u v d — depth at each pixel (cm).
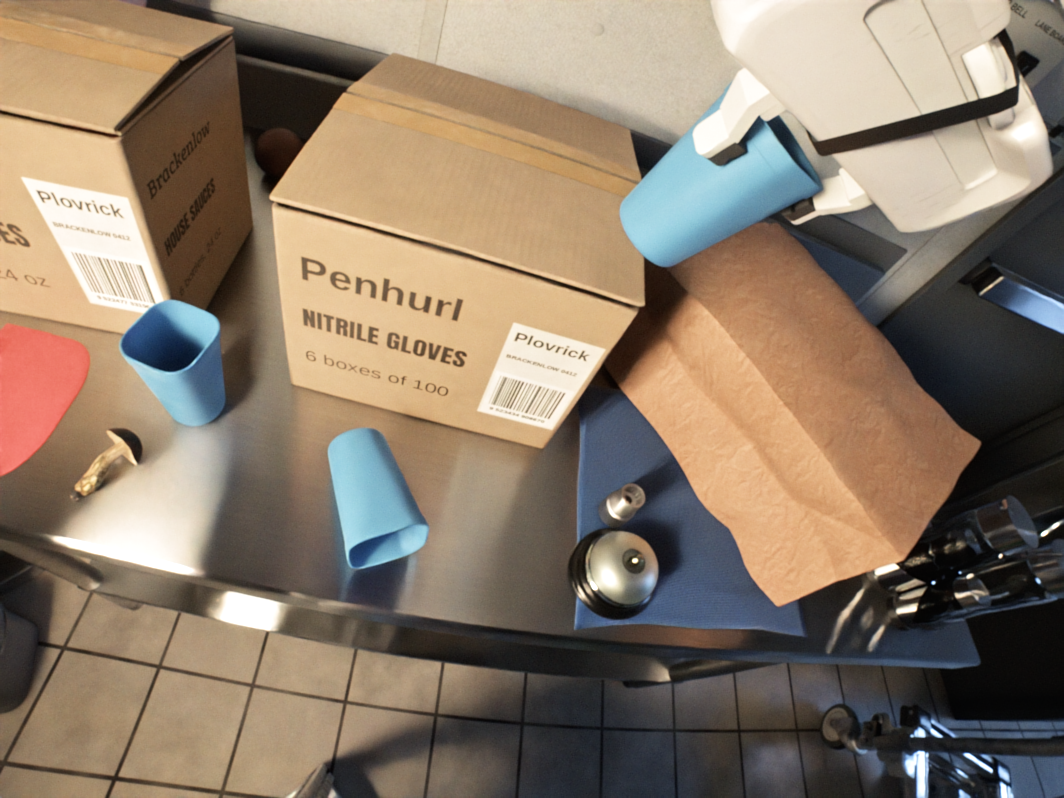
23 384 38.0
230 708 94.6
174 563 34.8
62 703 85.7
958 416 132.7
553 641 40.6
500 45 60.4
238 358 46.2
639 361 54.8
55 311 41.0
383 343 40.1
